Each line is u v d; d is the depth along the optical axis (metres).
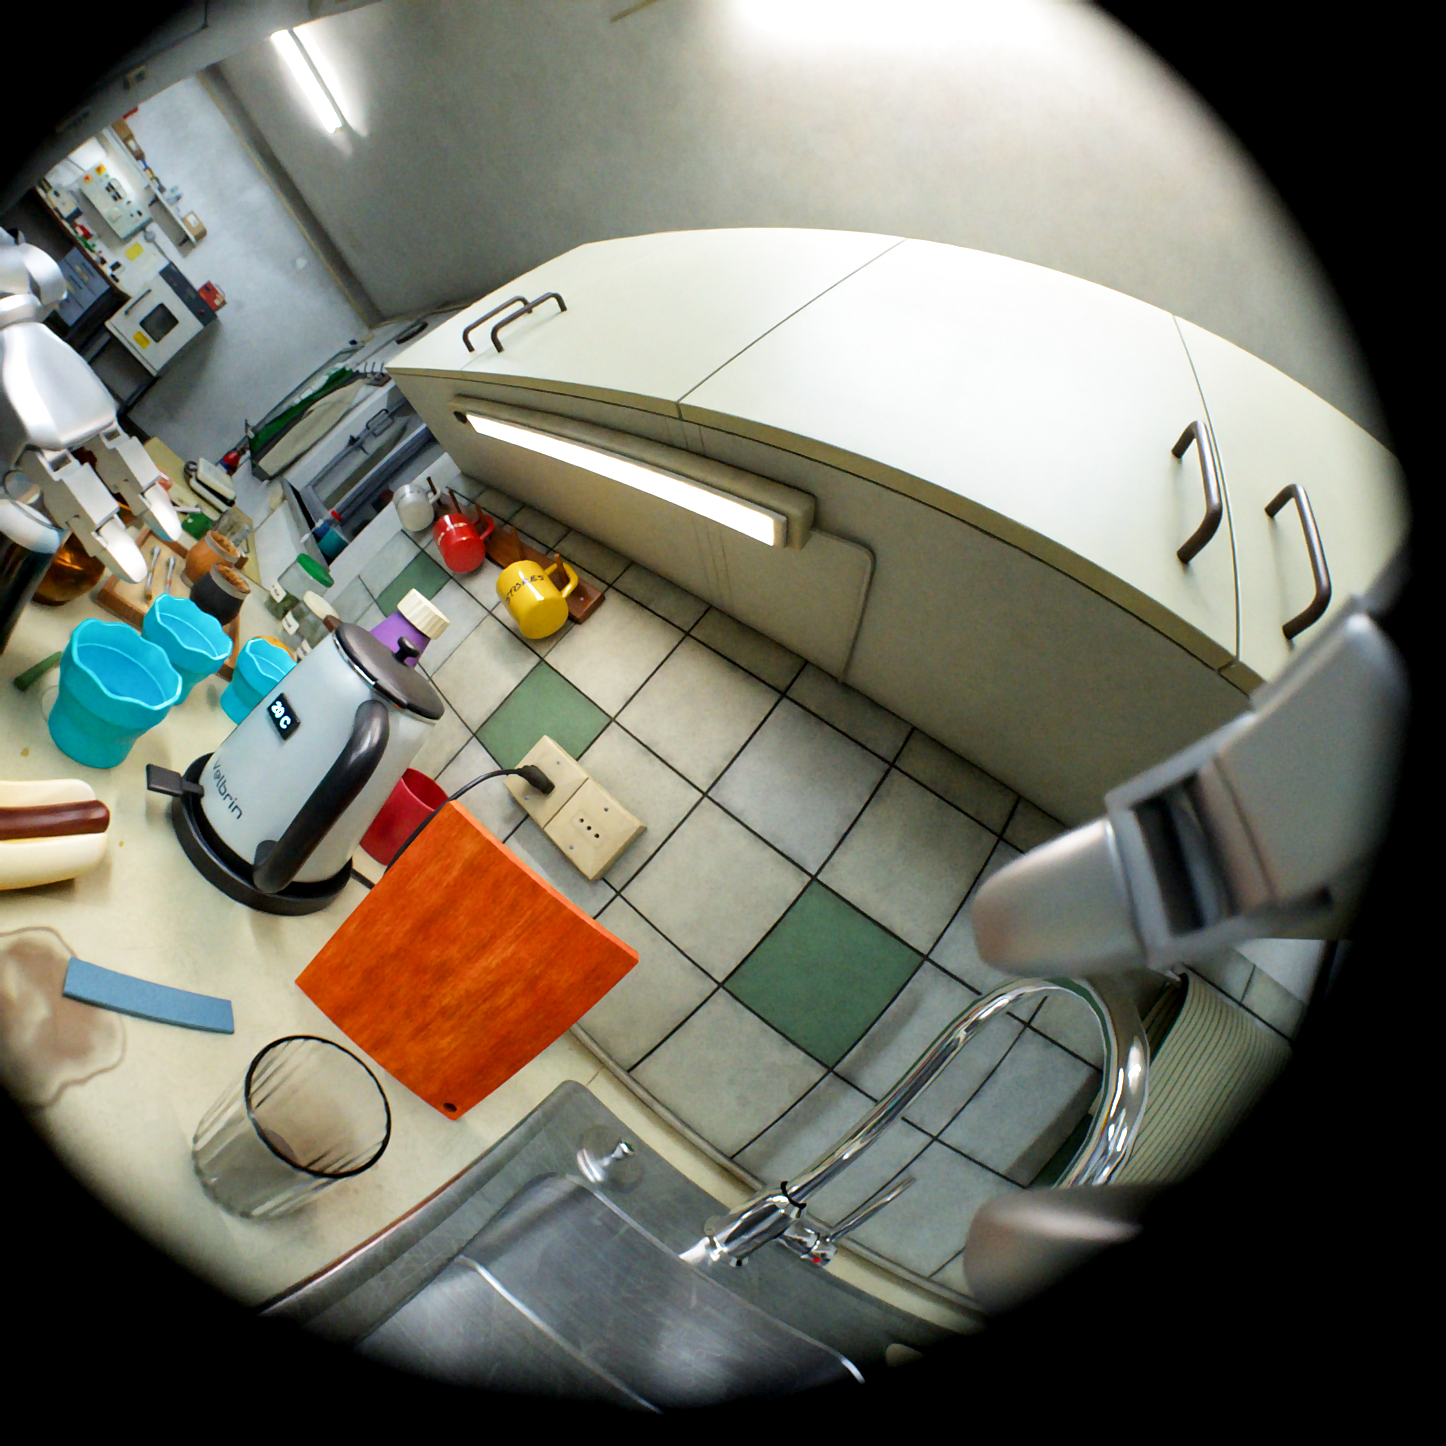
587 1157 0.194
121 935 0.112
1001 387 0.223
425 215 1.780
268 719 0.249
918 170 0.589
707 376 0.309
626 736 0.520
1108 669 0.178
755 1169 0.234
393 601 0.789
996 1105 0.196
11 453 0.075
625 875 0.438
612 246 0.704
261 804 0.230
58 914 0.084
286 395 3.204
